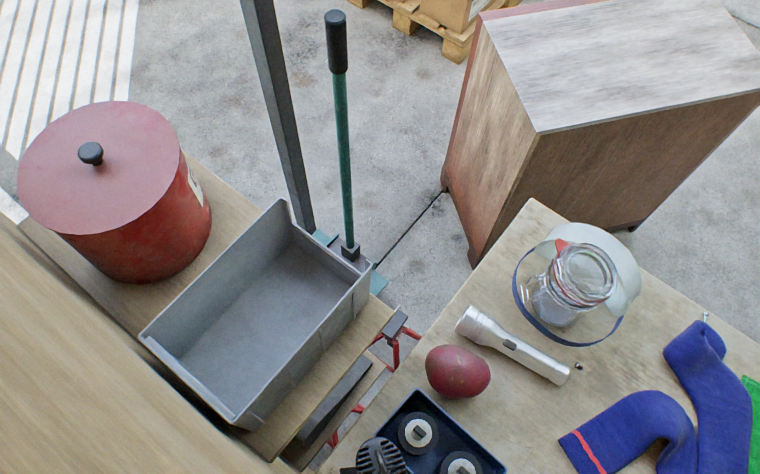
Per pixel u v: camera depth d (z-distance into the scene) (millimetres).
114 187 619
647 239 1855
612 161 1324
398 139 2028
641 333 782
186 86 2129
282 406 682
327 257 724
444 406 733
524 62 1196
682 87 1172
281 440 663
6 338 230
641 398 731
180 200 669
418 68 2188
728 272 1803
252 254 701
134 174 628
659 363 763
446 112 2089
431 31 2284
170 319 627
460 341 774
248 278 733
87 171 628
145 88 2122
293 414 678
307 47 2231
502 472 657
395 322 1453
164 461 260
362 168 1967
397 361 1553
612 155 1294
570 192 1428
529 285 754
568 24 1252
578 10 1274
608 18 1264
